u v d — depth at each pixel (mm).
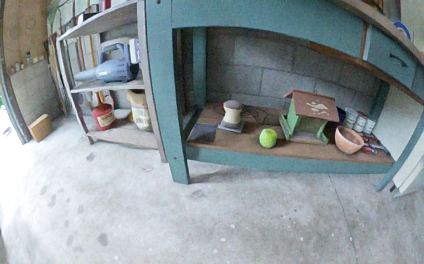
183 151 636
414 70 169
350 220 507
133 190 710
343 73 761
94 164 828
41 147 881
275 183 782
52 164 745
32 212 369
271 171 857
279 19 296
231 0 289
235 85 999
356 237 413
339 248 403
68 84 678
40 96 1054
